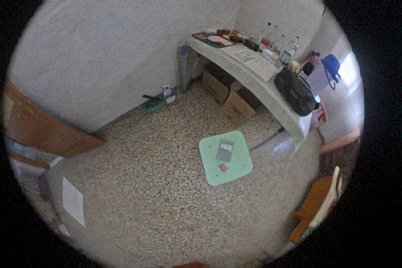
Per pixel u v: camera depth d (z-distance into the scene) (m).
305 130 0.292
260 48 0.603
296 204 0.418
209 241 0.430
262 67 0.486
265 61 0.530
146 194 0.759
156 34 0.633
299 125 0.310
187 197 0.753
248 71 0.482
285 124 0.388
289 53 0.477
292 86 0.329
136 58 0.714
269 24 0.472
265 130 1.053
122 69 0.713
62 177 0.654
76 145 0.751
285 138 0.970
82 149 0.860
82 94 0.608
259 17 0.573
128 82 0.851
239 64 0.512
